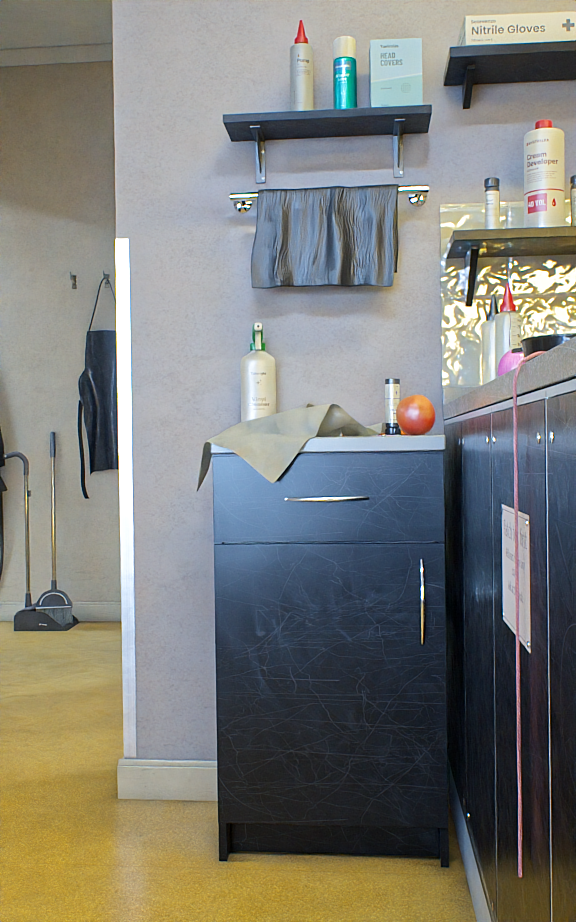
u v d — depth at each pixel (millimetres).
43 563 4664
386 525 1861
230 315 2245
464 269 2186
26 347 4659
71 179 4628
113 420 4557
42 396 4655
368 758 1870
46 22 4315
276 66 2228
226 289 2245
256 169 2231
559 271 2168
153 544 2269
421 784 1860
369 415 2217
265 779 1890
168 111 2253
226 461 1890
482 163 2185
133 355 2268
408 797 1863
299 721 1882
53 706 3101
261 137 2198
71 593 4652
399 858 1922
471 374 2189
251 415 2170
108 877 1856
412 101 2089
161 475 2265
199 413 2255
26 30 4394
